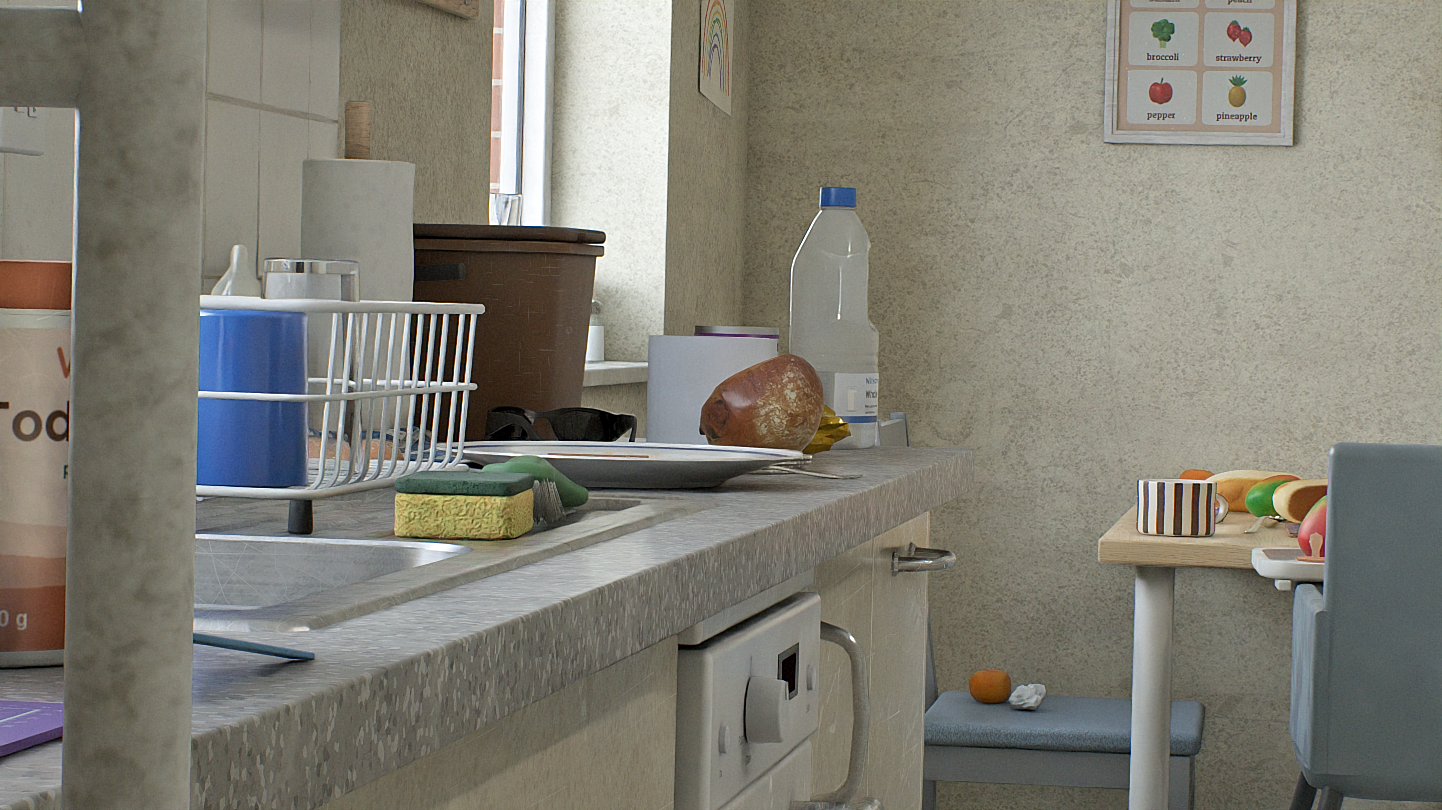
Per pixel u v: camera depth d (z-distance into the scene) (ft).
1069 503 18.707
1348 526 12.472
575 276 10.337
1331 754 12.598
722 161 18.200
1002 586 18.776
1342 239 18.442
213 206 9.791
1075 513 18.703
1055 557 18.726
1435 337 18.373
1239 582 18.568
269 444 6.266
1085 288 18.669
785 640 7.434
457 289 10.163
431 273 10.109
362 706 3.850
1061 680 18.734
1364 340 18.434
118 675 1.973
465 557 5.542
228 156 9.912
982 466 18.780
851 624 8.956
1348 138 18.425
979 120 18.743
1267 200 18.502
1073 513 18.705
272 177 10.333
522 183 16.629
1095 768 16.012
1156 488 14.998
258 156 10.191
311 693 3.667
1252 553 14.276
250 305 6.092
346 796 4.287
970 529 18.798
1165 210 18.591
